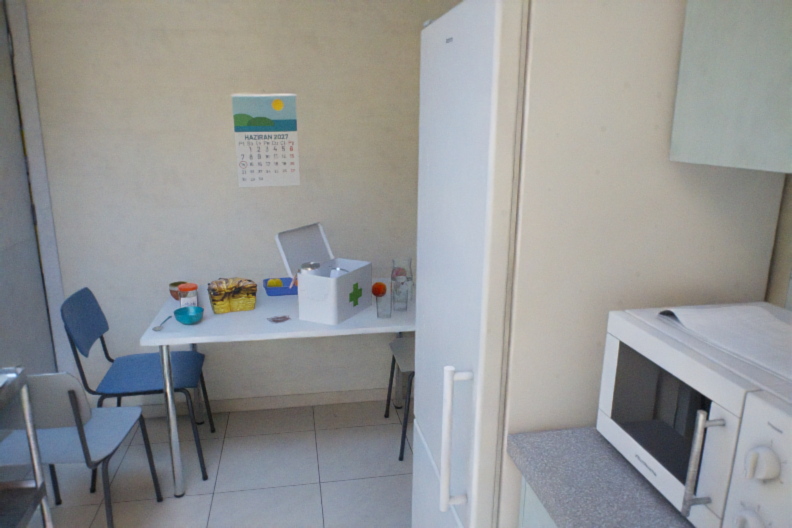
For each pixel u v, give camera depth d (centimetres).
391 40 277.0
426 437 163.6
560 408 119.8
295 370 309.6
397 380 309.6
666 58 105.2
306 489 243.2
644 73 105.1
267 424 295.7
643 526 89.0
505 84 100.9
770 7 82.8
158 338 214.3
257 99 272.1
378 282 268.6
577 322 115.4
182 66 262.7
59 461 183.0
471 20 110.9
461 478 129.5
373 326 229.6
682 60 102.2
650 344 96.5
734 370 82.2
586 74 103.1
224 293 240.2
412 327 231.5
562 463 105.9
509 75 100.6
